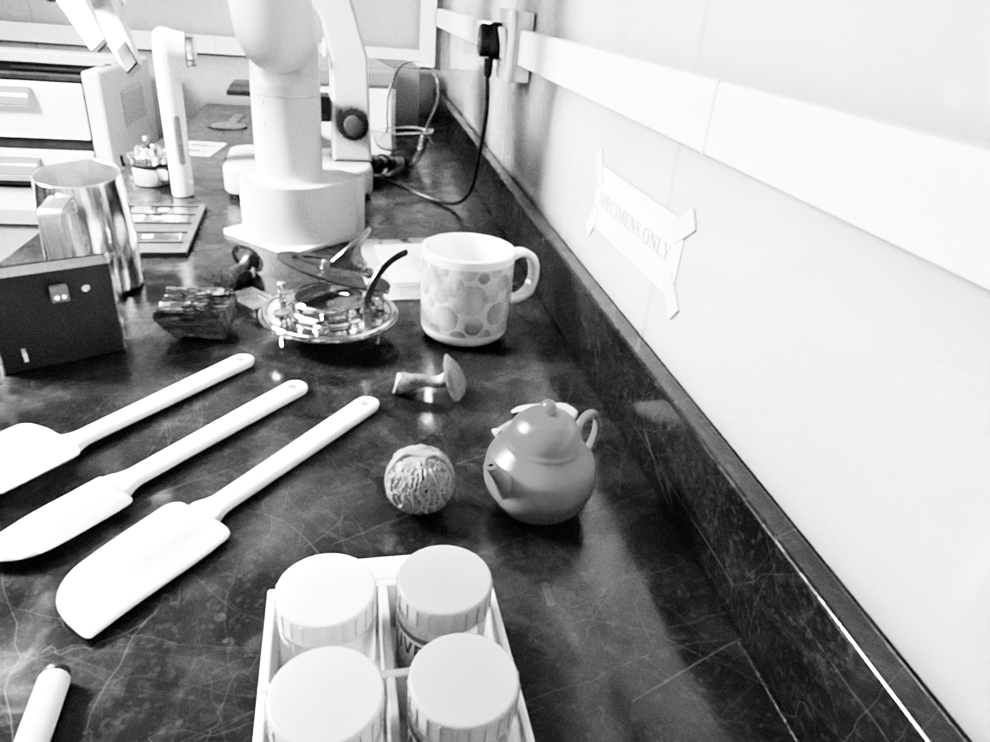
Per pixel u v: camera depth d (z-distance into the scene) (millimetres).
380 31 1781
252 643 344
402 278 776
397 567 350
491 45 889
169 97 946
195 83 1770
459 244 675
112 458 466
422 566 316
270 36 679
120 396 534
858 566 307
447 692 260
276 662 322
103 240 664
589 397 586
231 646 342
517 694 263
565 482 410
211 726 304
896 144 258
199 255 815
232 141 1395
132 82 1504
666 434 455
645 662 351
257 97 799
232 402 538
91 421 502
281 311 610
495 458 426
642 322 540
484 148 1159
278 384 567
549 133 799
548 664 346
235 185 1016
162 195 1022
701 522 410
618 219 581
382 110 1331
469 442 513
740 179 399
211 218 942
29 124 1326
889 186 261
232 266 742
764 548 345
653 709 328
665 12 494
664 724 321
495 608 332
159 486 444
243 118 1634
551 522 422
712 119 392
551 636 361
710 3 431
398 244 879
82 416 506
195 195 1035
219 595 369
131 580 364
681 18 470
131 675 323
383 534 420
